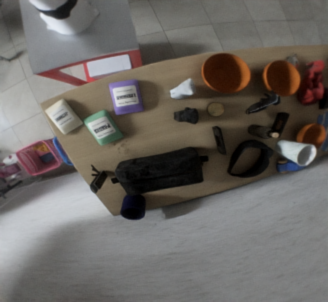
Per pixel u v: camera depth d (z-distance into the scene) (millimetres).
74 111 374
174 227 421
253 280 204
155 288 241
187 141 427
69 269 322
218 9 845
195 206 491
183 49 1002
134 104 365
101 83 350
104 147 421
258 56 333
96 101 368
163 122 402
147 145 426
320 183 376
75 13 292
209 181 486
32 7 310
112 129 387
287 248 241
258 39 959
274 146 450
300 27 884
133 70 342
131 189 375
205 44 986
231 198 474
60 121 366
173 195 501
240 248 288
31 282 277
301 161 380
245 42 975
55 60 412
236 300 176
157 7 832
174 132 415
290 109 400
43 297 232
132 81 347
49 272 313
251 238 304
